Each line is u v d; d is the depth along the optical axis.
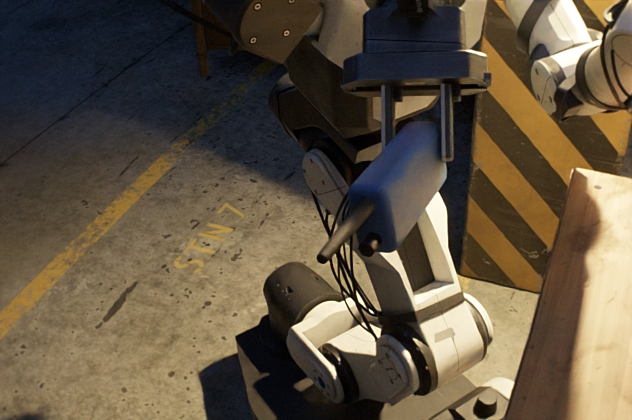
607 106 0.887
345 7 0.886
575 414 0.689
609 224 0.927
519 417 0.691
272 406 1.620
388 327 1.243
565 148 1.807
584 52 0.892
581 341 0.767
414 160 0.551
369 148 1.130
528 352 0.759
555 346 0.764
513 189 1.941
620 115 1.694
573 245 0.897
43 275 2.255
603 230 0.917
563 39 0.967
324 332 1.626
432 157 0.580
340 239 0.484
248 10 0.821
